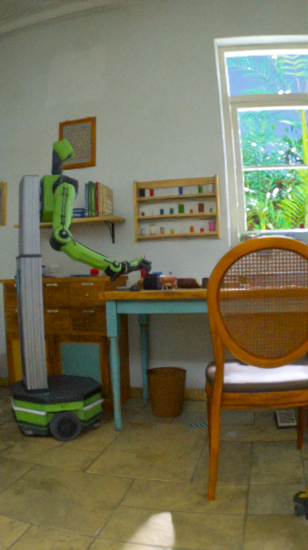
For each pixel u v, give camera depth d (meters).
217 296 1.420
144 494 1.471
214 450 1.424
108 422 2.339
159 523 1.251
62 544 1.104
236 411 2.452
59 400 2.016
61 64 3.024
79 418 2.111
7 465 1.687
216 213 2.664
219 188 2.733
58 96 3.024
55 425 2.001
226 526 1.205
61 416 2.016
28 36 3.111
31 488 1.485
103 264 1.978
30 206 2.110
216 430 1.432
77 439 2.062
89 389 2.165
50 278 2.610
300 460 1.664
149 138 2.847
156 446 1.968
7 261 3.120
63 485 1.534
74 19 3.005
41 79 3.066
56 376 2.454
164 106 2.821
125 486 1.541
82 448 1.942
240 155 2.846
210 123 2.744
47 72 3.054
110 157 2.916
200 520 1.258
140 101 2.864
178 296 2.068
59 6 2.950
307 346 1.382
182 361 2.792
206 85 2.748
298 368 1.540
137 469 1.705
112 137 2.913
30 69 3.094
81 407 2.074
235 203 2.835
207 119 2.749
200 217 2.764
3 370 3.137
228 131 2.843
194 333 2.773
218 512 1.304
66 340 2.580
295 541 1.056
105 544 1.118
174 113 2.804
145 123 2.854
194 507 1.354
